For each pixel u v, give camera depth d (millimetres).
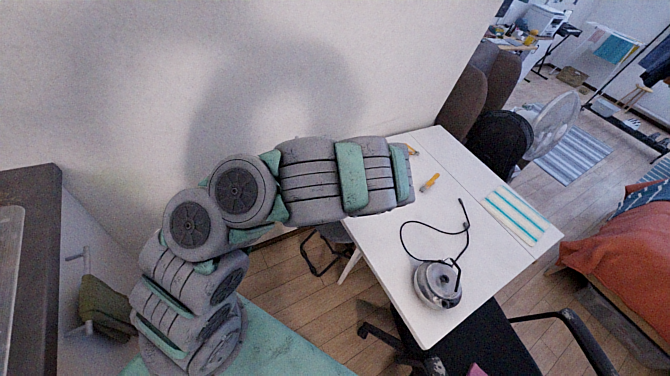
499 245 986
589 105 3953
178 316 347
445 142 1367
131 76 593
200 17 576
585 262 1544
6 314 439
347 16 749
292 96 859
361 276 1569
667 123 4254
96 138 652
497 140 1482
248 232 319
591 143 3445
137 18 525
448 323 754
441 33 993
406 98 1188
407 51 972
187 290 321
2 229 521
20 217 542
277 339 530
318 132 1056
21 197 570
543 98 4161
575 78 4798
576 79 4790
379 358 1308
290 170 297
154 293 346
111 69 565
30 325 438
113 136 669
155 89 637
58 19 472
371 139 325
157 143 743
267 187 292
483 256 936
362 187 312
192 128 764
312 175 294
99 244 790
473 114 1422
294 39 721
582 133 3591
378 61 936
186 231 308
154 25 547
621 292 1491
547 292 1779
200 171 898
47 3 452
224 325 413
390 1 783
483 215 1073
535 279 1829
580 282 1897
